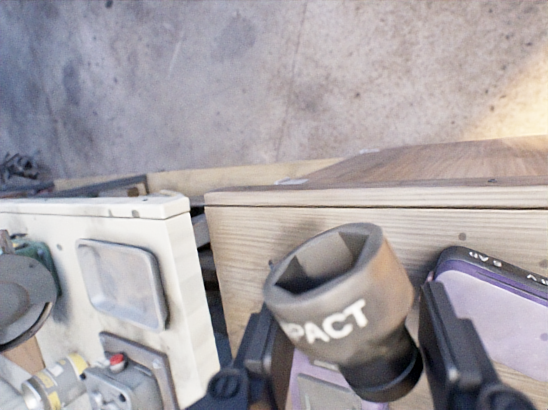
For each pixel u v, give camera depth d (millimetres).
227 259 543
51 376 710
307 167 1305
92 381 595
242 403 87
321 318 92
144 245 519
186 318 514
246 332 117
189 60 1645
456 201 340
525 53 971
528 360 283
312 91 1348
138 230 517
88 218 591
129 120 2011
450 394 88
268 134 1512
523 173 457
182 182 1712
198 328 535
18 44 2464
